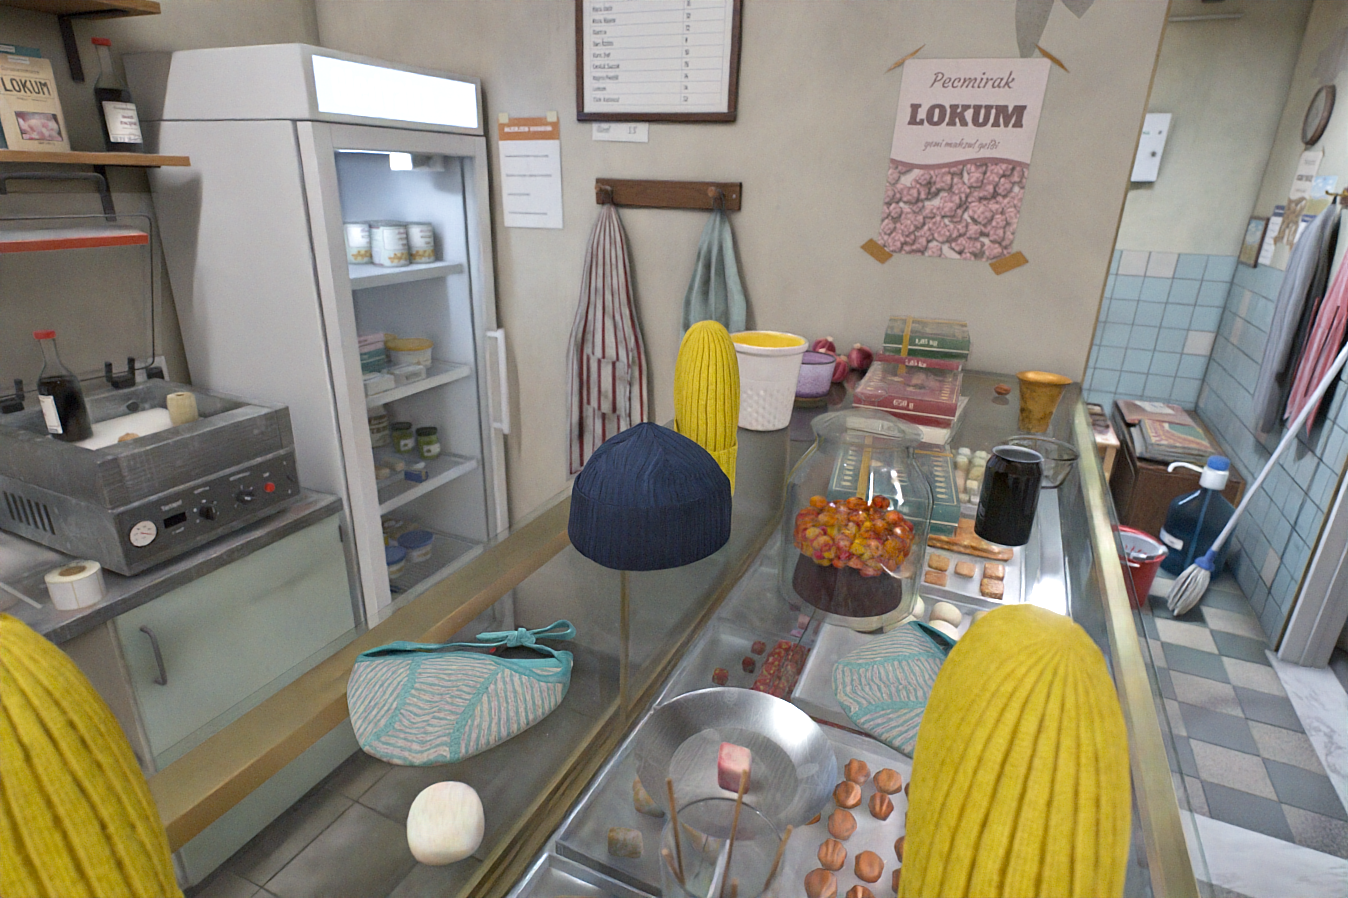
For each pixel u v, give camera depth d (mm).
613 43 1896
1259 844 2023
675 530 821
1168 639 2943
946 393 1235
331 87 1633
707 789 532
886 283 1803
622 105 1938
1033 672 311
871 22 1642
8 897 286
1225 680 2706
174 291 1978
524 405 2399
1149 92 1474
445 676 610
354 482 1910
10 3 1567
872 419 1238
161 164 1687
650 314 2102
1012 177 1618
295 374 1876
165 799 528
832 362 1461
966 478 1635
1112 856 293
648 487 813
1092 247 1598
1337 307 2692
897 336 1480
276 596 1786
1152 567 3053
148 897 323
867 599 736
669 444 840
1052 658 318
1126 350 4658
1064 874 283
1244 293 4057
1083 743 292
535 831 1061
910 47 1625
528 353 2327
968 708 324
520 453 2471
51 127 1544
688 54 1825
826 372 1461
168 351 2032
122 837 316
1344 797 2189
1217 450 3905
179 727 1613
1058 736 296
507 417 2337
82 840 302
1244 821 2102
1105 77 1497
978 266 1704
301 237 1717
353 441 1862
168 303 2011
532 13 1970
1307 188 3415
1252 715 2528
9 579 1480
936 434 1191
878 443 1123
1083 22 1484
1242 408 3748
